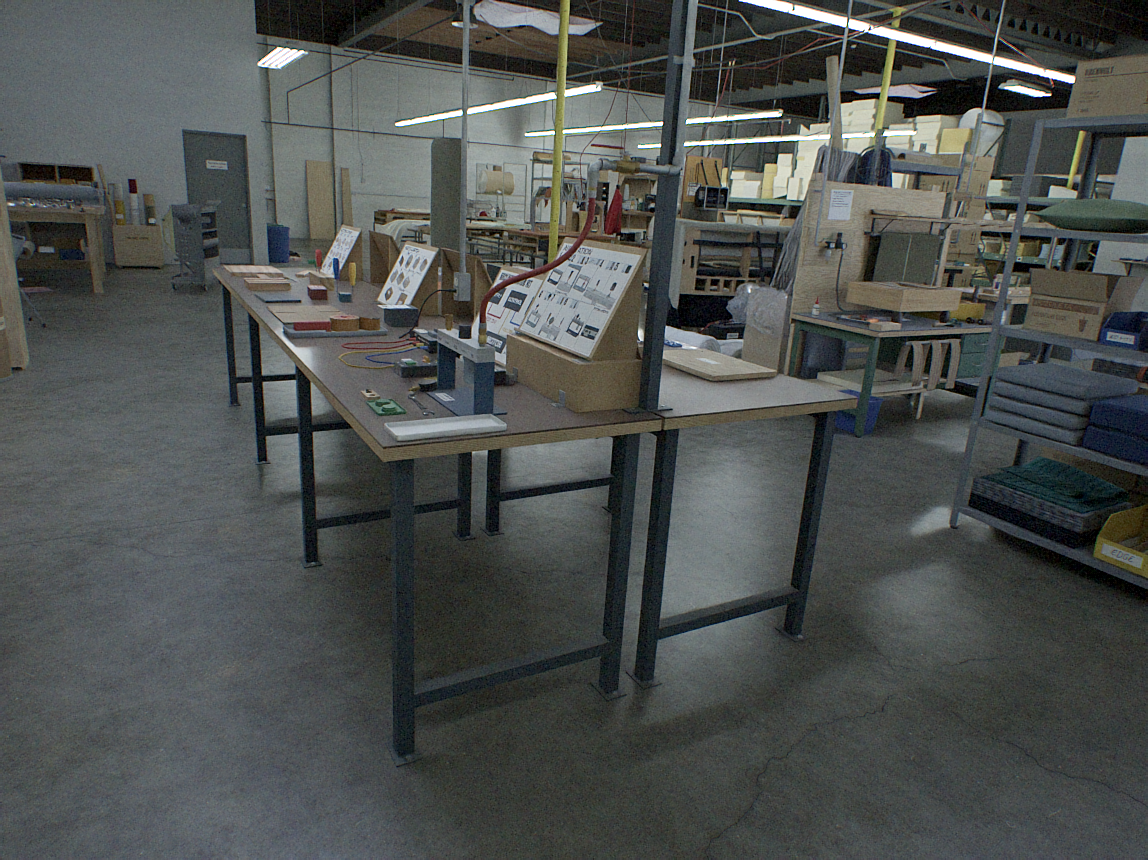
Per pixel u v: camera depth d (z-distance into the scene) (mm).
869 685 2400
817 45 16425
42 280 9653
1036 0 12307
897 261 5694
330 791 1845
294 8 16167
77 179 11338
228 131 12130
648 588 2254
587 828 1785
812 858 1743
